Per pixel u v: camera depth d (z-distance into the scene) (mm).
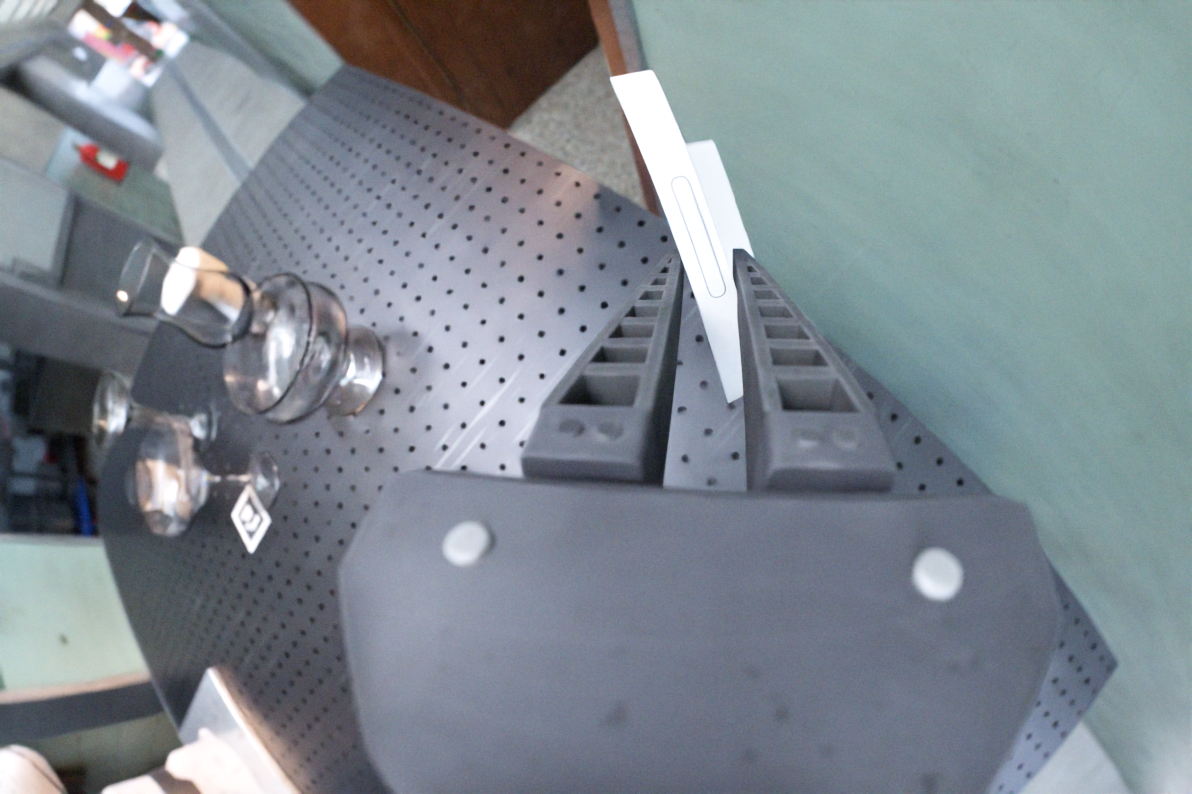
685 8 226
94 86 2119
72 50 1959
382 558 51
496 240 392
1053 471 283
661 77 317
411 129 458
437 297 399
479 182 411
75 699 312
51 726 254
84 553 528
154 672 470
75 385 1183
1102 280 134
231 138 2148
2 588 283
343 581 50
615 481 67
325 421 413
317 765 356
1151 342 116
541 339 363
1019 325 225
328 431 410
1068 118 94
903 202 243
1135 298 115
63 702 285
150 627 481
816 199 318
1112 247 115
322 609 382
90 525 1810
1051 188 132
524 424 355
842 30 164
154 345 571
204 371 498
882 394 286
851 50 172
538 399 355
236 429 456
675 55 280
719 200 161
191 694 432
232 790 324
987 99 129
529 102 1387
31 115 923
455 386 377
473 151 422
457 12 935
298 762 363
